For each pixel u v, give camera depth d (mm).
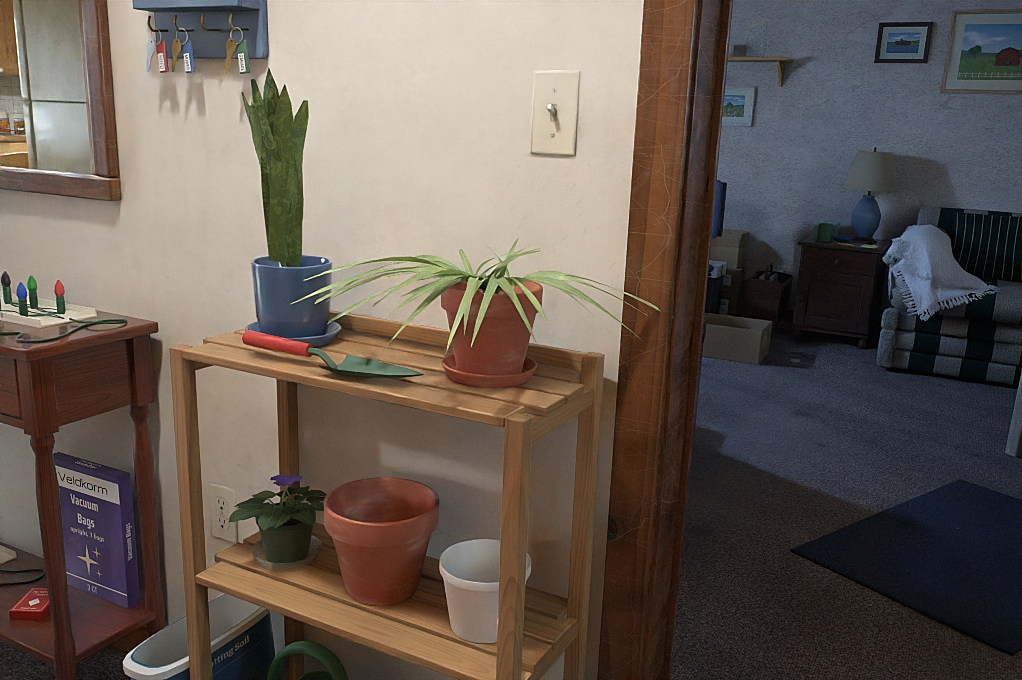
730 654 2075
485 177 1320
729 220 5719
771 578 2433
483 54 1281
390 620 1307
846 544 2635
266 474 1670
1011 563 2562
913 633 2192
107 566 1833
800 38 5298
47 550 1592
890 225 5277
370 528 1277
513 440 1076
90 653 1699
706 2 1135
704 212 1263
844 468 3249
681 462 1360
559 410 1165
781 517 2819
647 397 1255
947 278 4418
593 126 1225
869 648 2121
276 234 1339
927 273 4380
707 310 5365
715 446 3422
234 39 1437
